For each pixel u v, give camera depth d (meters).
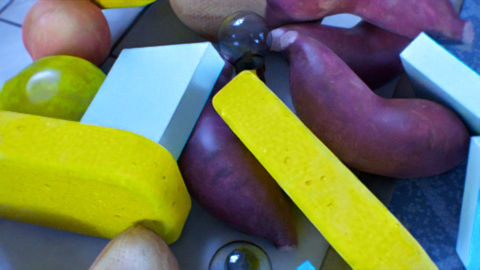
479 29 0.618
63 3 0.561
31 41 0.555
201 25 0.572
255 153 0.393
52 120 0.395
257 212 0.450
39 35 0.549
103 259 0.393
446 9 0.476
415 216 0.490
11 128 0.394
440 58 0.460
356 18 0.637
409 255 0.346
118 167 0.374
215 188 0.449
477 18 0.628
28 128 0.393
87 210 0.431
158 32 0.639
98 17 0.572
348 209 0.348
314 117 0.469
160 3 0.668
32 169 0.387
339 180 0.358
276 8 0.507
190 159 0.457
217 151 0.451
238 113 0.409
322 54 0.472
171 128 0.446
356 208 0.346
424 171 0.459
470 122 0.466
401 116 0.453
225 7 0.560
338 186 0.357
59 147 0.384
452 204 0.496
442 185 0.507
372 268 0.342
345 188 0.354
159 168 0.389
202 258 0.477
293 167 0.374
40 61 0.515
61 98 0.496
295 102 0.481
